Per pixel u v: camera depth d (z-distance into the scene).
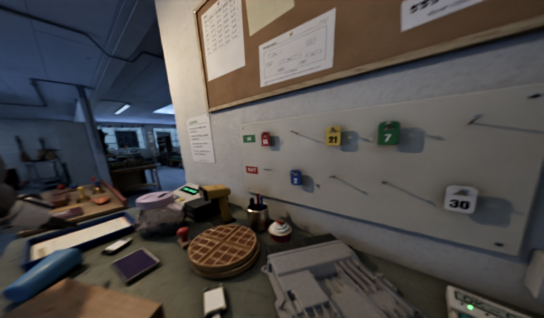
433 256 0.330
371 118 0.339
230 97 0.599
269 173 0.549
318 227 0.485
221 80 0.612
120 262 0.401
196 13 0.625
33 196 0.297
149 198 0.515
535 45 0.219
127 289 0.335
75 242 0.499
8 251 0.479
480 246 0.278
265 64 0.476
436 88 0.283
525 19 0.214
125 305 0.231
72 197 1.074
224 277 0.346
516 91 0.228
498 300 0.280
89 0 1.070
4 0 1.042
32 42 1.462
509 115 0.235
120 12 1.166
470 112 0.256
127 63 1.918
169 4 0.750
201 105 0.747
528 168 0.234
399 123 0.300
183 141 0.934
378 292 0.281
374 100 0.340
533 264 0.247
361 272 0.332
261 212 0.504
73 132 2.547
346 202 0.406
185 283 0.343
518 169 0.239
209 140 0.757
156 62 1.926
